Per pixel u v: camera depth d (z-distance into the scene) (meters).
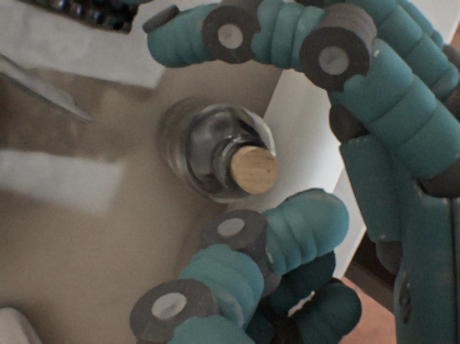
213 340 0.073
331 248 0.099
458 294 0.116
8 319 0.251
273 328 0.131
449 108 0.118
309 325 0.134
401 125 0.103
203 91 0.273
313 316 0.135
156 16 0.111
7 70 0.143
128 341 0.289
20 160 0.257
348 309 0.133
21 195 0.260
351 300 0.135
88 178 0.267
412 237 0.122
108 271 0.278
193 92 0.272
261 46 0.104
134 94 0.264
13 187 0.258
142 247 0.281
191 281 0.087
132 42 0.259
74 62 0.255
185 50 0.110
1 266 0.264
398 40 0.114
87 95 0.259
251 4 0.104
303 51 0.101
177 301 0.083
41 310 0.273
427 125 0.103
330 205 0.097
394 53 0.103
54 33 0.249
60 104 0.161
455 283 0.115
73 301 0.277
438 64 0.116
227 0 0.104
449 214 0.108
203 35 0.107
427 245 0.116
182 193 0.281
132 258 0.280
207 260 0.090
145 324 0.081
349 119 0.175
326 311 0.134
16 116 0.252
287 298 0.128
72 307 0.277
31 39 0.247
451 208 0.107
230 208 0.264
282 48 0.102
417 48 0.115
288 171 0.247
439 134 0.103
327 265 0.128
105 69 0.259
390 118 0.103
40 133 0.257
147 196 0.276
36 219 0.264
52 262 0.270
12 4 0.241
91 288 0.278
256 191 0.182
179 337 0.076
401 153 0.107
